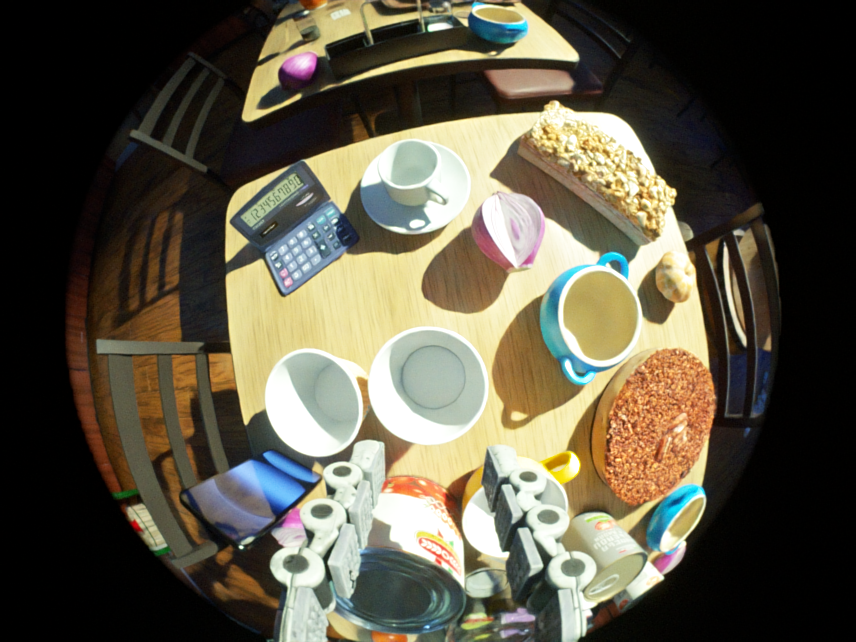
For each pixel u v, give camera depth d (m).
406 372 0.295
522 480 0.098
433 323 0.304
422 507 0.225
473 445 0.287
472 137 0.323
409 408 0.271
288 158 0.656
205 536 1.041
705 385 0.229
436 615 0.148
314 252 0.321
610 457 0.234
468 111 1.130
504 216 0.268
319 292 0.320
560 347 0.243
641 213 0.247
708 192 0.973
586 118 0.313
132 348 0.320
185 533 1.054
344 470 0.103
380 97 1.185
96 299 1.332
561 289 0.243
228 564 1.011
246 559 1.008
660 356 0.238
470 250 0.308
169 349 0.399
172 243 1.231
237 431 1.079
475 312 0.301
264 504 0.202
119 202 1.412
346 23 0.385
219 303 1.148
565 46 0.332
